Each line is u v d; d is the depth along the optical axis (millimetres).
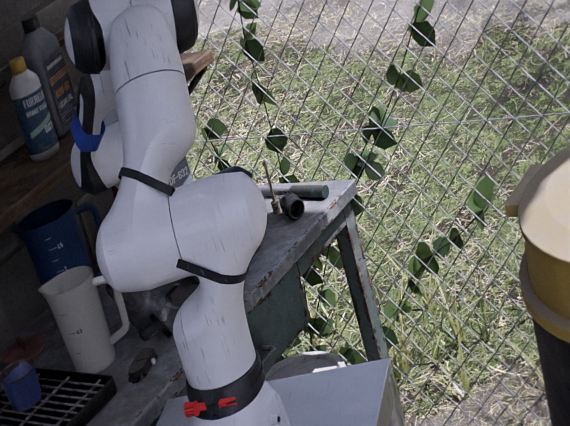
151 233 1581
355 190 2608
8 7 2582
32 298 2623
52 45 2439
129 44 1638
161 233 1580
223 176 1607
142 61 1628
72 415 2080
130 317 2233
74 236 2420
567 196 1853
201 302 1623
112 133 2100
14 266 2581
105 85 1934
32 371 2098
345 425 1730
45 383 2229
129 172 1607
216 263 1590
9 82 2582
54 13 2705
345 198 2573
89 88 1949
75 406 2066
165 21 1677
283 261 2374
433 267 2931
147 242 1581
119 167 2096
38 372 2236
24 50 2400
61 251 2401
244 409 1651
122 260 1588
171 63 1644
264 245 2461
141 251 1582
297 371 2799
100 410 2071
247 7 2823
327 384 1850
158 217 1585
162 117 1611
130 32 1643
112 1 1734
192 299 1656
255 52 2977
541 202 1875
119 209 1605
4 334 2549
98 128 2009
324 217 2502
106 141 2091
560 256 1721
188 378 1674
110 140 2092
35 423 2049
